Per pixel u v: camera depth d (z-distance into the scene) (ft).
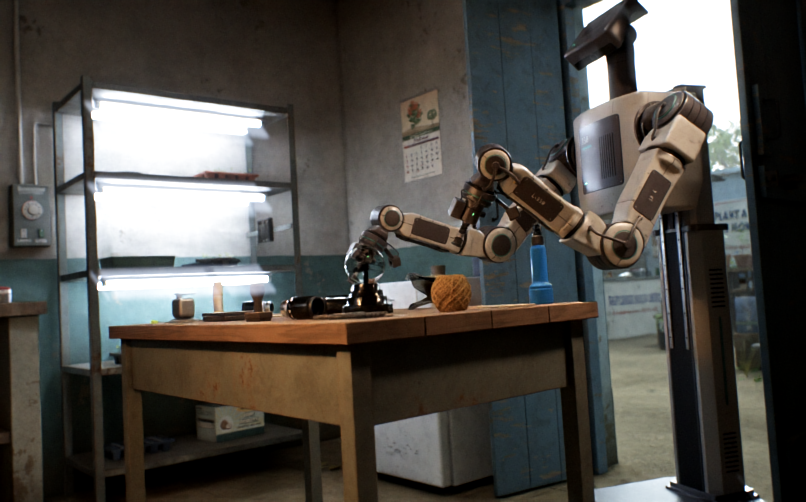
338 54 14.346
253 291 4.304
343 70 14.260
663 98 5.419
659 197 4.914
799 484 6.644
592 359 9.974
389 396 3.433
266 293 12.886
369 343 3.340
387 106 13.189
